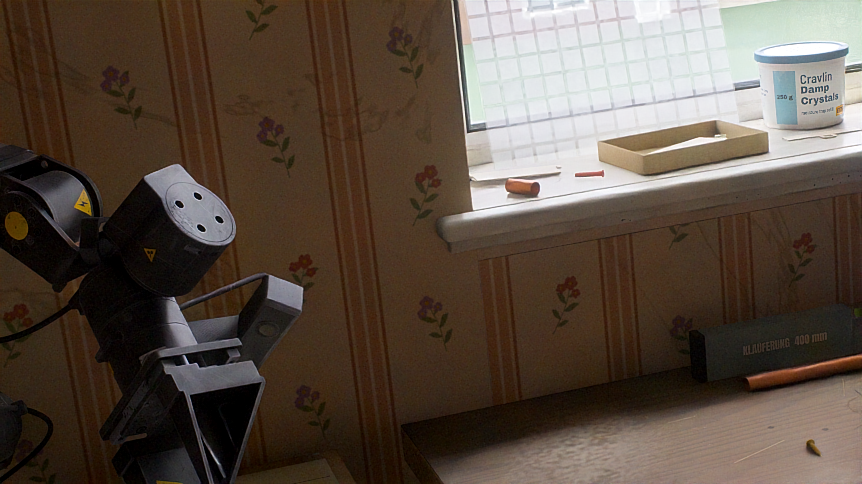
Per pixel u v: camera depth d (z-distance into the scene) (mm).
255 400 978
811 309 1480
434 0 1354
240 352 1066
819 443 1280
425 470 1347
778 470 1236
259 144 1339
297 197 1360
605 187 1444
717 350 1446
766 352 1459
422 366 1431
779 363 1466
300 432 1412
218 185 1338
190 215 986
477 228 1382
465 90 1607
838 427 1310
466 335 1437
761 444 1292
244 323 1051
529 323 1452
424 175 1389
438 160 1389
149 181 981
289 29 1324
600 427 1369
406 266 1404
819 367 1425
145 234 984
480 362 1447
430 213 1399
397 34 1352
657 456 1291
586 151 1605
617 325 1479
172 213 974
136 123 1305
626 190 1421
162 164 1320
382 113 1364
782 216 1503
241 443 958
